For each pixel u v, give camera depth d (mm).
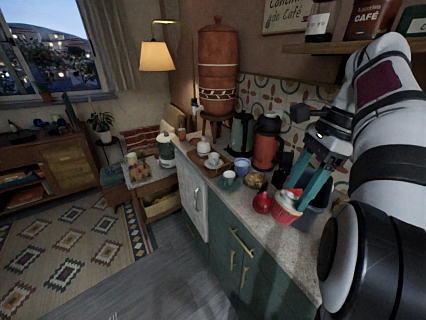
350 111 267
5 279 1302
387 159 114
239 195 762
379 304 81
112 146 2238
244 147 933
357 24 448
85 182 1923
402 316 78
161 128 1940
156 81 2232
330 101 719
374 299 82
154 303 1170
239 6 1005
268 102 994
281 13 796
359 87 206
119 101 2085
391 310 79
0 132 1662
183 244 1523
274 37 868
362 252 88
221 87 1003
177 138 1246
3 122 1647
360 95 192
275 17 825
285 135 953
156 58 1295
